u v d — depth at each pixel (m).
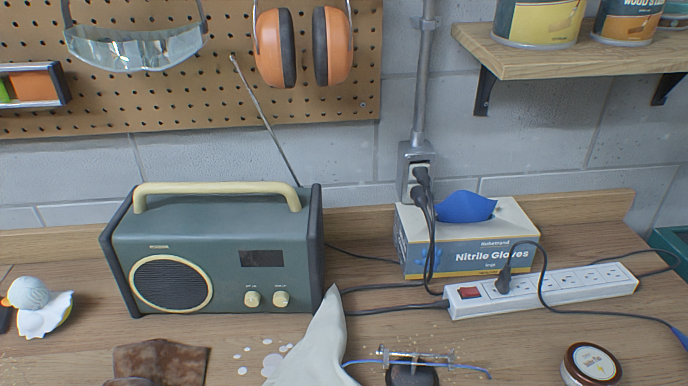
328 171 0.798
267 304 0.697
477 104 0.743
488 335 0.679
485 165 0.822
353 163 0.793
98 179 0.763
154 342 0.622
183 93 0.663
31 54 0.612
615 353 0.650
